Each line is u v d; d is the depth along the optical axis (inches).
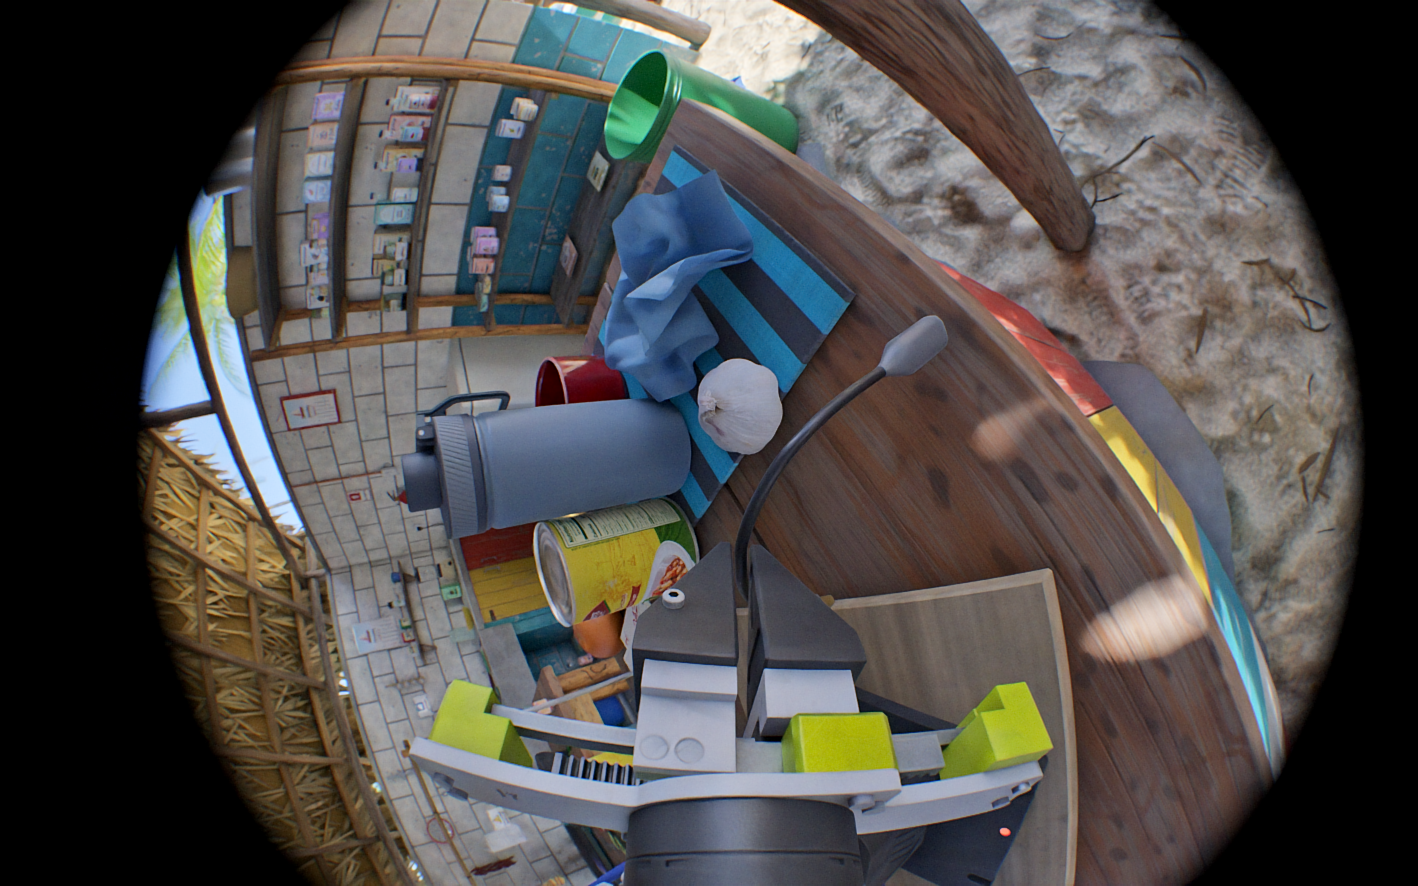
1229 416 24.71
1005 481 6.98
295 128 33.39
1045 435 6.37
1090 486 5.90
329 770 78.74
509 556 135.47
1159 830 4.34
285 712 75.01
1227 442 25.00
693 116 11.31
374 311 71.01
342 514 103.58
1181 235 24.85
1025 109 16.08
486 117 55.90
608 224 89.16
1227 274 22.35
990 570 7.33
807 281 9.24
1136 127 24.43
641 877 2.58
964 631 7.21
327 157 36.77
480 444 9.26
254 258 36.32
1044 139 18.64
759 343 10.53
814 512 10.22
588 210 76.04
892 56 12.65
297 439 76.99
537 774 3.21
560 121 64.37
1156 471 24.93
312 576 113.72
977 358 7.05
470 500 8.99
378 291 68.53
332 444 86.00
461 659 125.64
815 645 4.48
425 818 85.83
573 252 78.91
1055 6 24.20
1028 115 16.50
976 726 4.00
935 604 7.61
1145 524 5.26
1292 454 19.83
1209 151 19.60
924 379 7.85
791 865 2.53
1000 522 7.12
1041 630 6.16
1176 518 19.30
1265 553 22.11
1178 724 4.57
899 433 8.40
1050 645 6.04
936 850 7.36
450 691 3.88
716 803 2.95
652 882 2.49
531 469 9.90
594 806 3.23
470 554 128.71
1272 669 20.07
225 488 82.05
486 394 9.91
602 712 120.63
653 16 54.51
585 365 14.36
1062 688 5.89
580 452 10.72
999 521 7.13
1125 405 32.29
